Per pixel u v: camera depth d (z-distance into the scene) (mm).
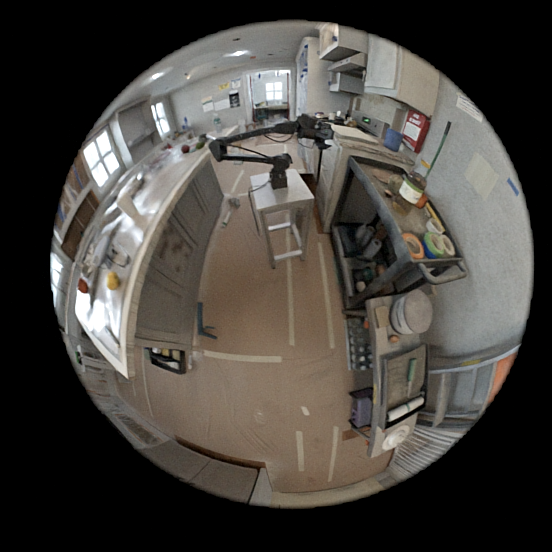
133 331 224
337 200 1127
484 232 276
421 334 767
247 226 1531
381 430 326
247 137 536
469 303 387
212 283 1234
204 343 988
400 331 544
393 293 1036
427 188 663
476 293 342
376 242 1041
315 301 1173
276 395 827
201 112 2104
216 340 1009
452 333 475
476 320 308
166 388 716
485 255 284
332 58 402
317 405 783
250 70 1282
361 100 953
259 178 840
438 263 404
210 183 1381
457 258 394
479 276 329
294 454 517
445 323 556
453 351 420
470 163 228
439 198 579
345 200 1022
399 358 479
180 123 2143
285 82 3306
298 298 1185
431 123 351
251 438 601
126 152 926
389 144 696
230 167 2229
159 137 1631
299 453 523
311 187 1260
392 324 586
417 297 527
